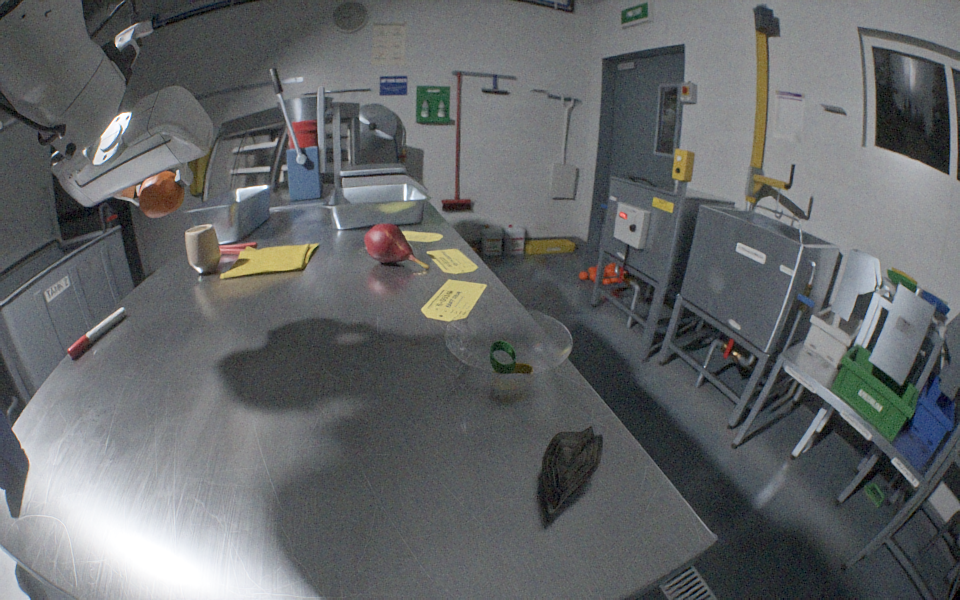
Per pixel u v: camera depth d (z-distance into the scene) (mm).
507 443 254
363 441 248
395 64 2571
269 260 591
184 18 1702
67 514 94
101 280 1165
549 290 2709
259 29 2066
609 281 2781
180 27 1751
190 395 262
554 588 146
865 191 901
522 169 3291
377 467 226
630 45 2379
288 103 1120
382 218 813
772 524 791
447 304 464
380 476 219
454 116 2910
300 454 228
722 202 1669
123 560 97
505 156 3192
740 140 1652
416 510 196
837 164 1038
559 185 3380
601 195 3413
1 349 386
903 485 480
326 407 278
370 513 191
